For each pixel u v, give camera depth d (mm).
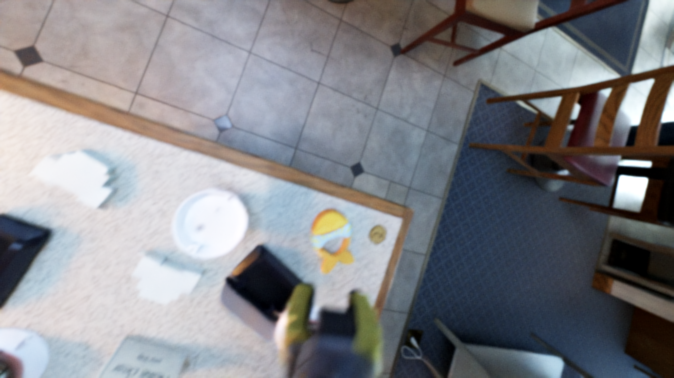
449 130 1395
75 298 303
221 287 354
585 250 1799
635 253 1976
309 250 391
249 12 1056
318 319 121
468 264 1467
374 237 424
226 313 357
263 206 368
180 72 985
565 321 1755
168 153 328
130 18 929
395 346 1330
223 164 349
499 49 1489
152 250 326
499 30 966
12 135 281
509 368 1332
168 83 973
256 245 361
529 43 1564
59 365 300
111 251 313
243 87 1058
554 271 1703
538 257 1650
